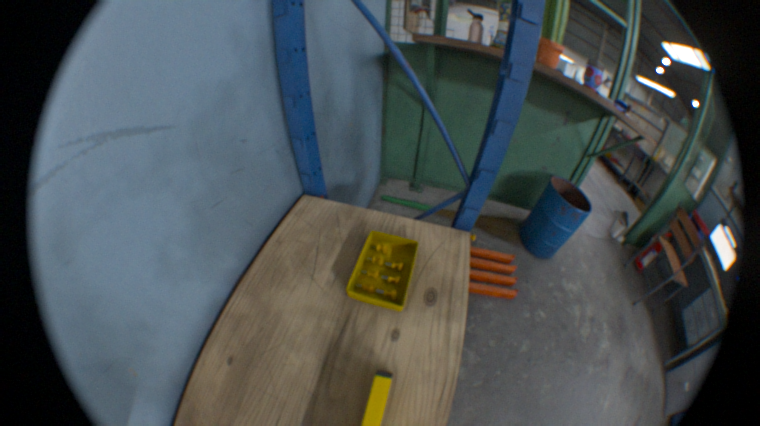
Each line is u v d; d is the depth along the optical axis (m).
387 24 0.732
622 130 1.966
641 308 0.623
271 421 0.172
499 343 0.726
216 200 0.278
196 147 0.212
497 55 0.458
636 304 0.666
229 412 0.160
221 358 0.225
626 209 1.524
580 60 4.310
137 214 0.131
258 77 0.280
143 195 0.137
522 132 0.945
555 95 0.717
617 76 0.414
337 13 0.397
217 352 0.231
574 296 0.841
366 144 1.002
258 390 0.205
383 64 0.901
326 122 0.580
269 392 0.207
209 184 0.256
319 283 0.356
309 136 0.426
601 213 1.407
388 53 0.864
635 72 2.753
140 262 0.136
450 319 0.316
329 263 0.388
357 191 1.047
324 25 0.378
